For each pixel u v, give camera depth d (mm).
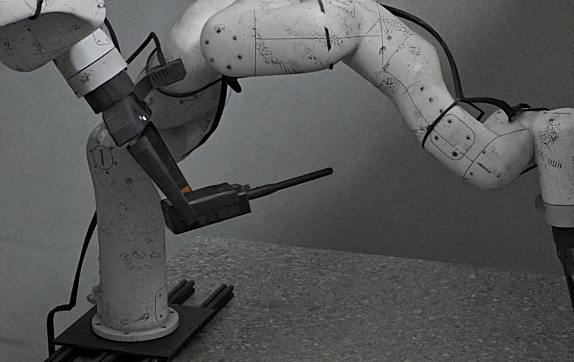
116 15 3529
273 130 3484
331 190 3480
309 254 2621
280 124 3474
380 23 1931
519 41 3239
